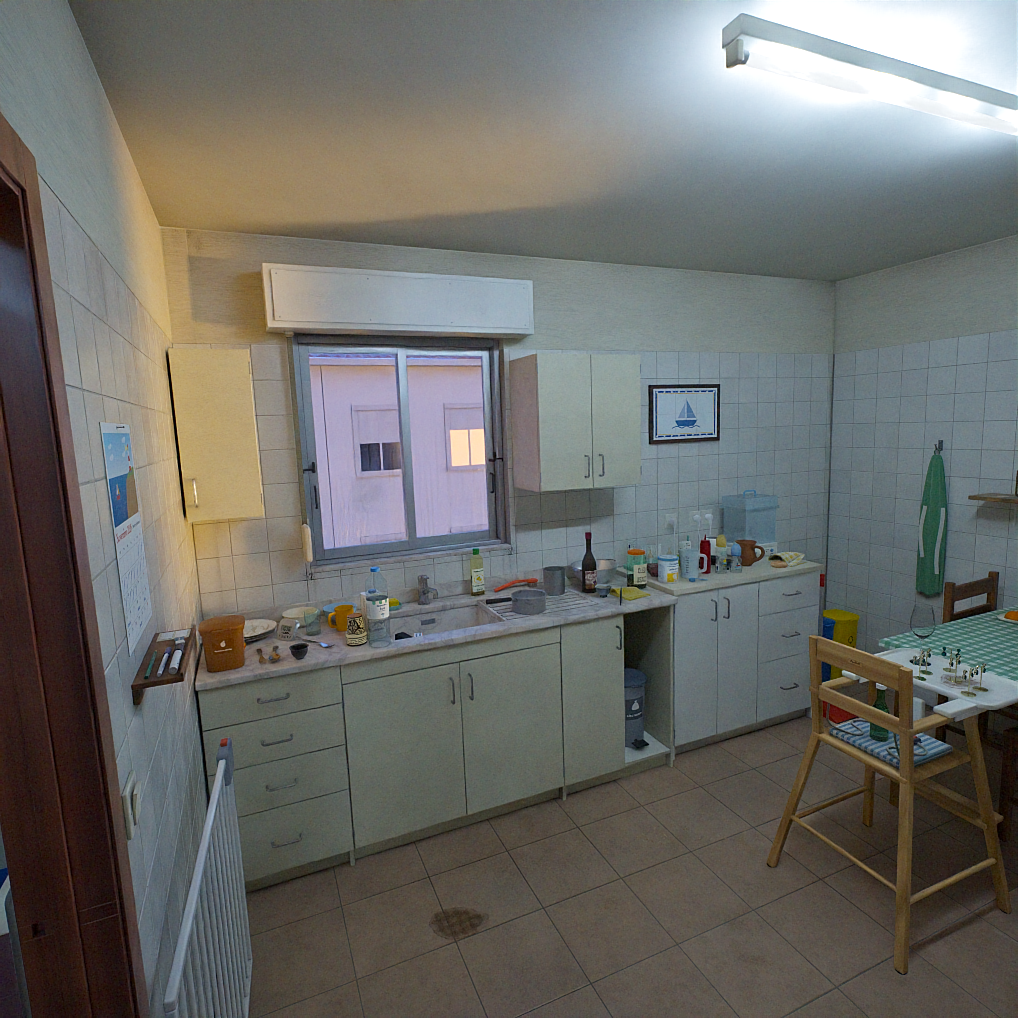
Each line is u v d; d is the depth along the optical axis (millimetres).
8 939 1322
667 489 3540
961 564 3341
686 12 1261
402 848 2521
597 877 2320
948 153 2003
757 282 3635
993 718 3262
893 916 2090
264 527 2689
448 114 1635
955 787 2790
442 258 2871
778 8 1259
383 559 2939
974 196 2418
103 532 1048
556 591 2994
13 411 801
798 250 3114
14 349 794
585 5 1228
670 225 2638
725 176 2125
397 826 2465
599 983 1881
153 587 1489
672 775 2967
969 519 3284
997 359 3097
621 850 2461
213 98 1516
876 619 3833
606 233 2716
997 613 2884
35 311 800
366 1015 1806
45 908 879
